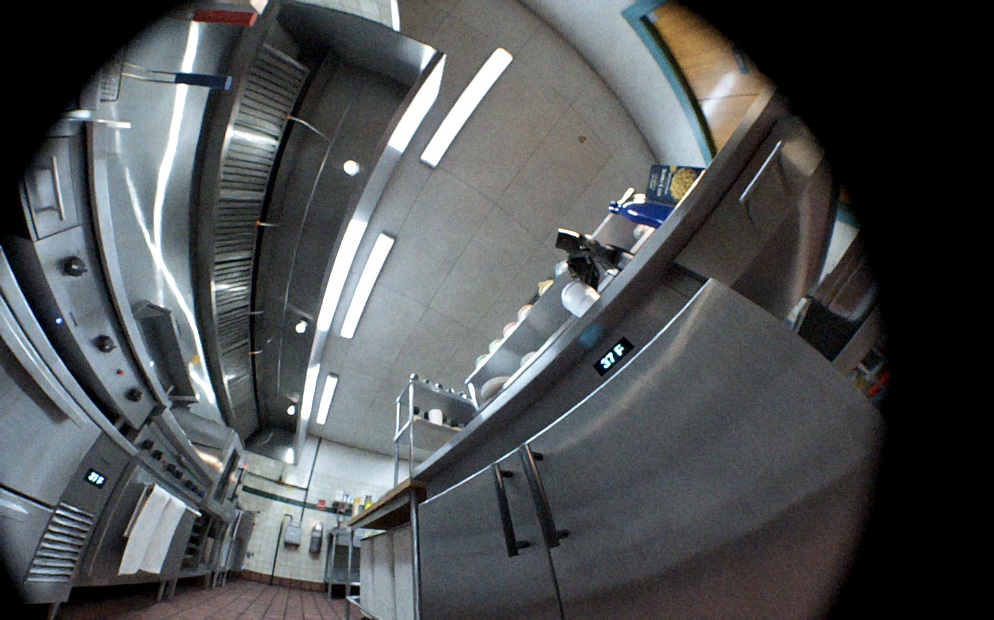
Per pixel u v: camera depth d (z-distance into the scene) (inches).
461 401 61.32
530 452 16.02
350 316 84.38
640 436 10.33
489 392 52.42
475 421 25.67
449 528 23.91
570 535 11.99
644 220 12.19
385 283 78.52
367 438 156.83
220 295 51.71
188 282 38.17
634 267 11.90
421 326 93.75
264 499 105.01
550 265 74.13
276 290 71.03
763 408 3.93
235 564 59.68
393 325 92.44
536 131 38.67
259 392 103.83
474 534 20.13
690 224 7.80
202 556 42.43
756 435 4.07
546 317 49.35
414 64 19.22
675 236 8.85
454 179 52.56
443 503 26.92
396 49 15.10
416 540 30.38
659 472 8.53
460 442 27.12
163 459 21.88
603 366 15.67
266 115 22.07
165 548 17.40
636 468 9.91
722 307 6.35
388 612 33.46
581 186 50.17
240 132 21.29
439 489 32.01
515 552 13.27
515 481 18.50
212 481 40.06
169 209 20.70
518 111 34.46
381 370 110.56
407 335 96.64
